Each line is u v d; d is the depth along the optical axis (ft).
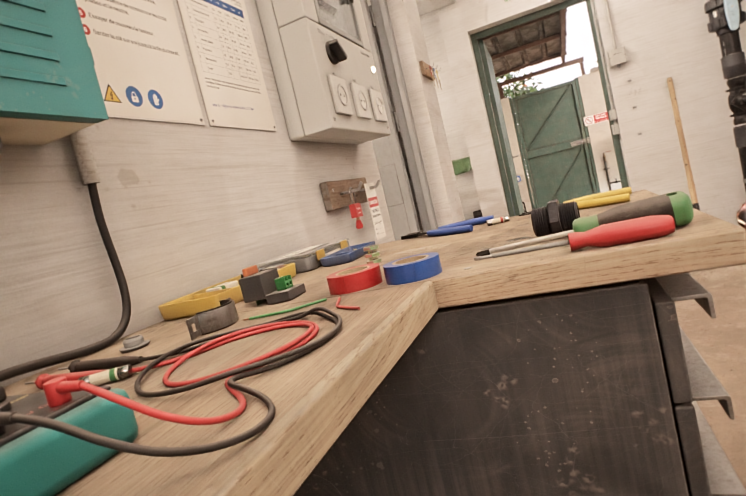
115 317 1.990
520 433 1.608
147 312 2.138
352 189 3.994
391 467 1.804
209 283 2.526
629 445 1.492
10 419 0.636
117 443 0.603
